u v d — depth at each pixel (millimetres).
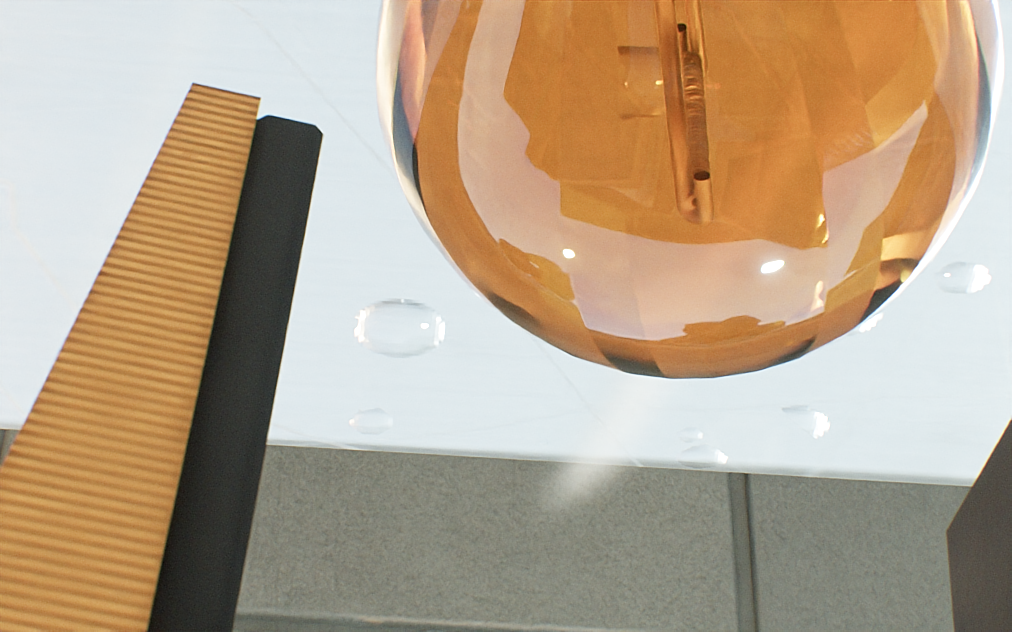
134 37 106
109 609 56
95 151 111
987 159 111
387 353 121
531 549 1452
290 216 69
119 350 62
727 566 1455
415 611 1415
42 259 116
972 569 79
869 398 123
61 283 117
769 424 124
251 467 62
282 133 71
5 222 114
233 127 70
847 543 1475
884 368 121
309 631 1409
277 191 69
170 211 67
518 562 1445
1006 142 110
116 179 112
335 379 122
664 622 1423
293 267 68
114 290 64
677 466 127
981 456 126
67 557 56
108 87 108
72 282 117
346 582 1425
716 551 1462
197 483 61
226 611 59
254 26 105
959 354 120
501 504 1473
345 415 124
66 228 115
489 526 1461
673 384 122
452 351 120
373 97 108
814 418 124
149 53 107
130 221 66
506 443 126
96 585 56
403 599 1420
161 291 64
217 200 67
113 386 61
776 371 121
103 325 63
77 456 59
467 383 122
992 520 78
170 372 62
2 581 55
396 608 1415
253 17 105
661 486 1493
